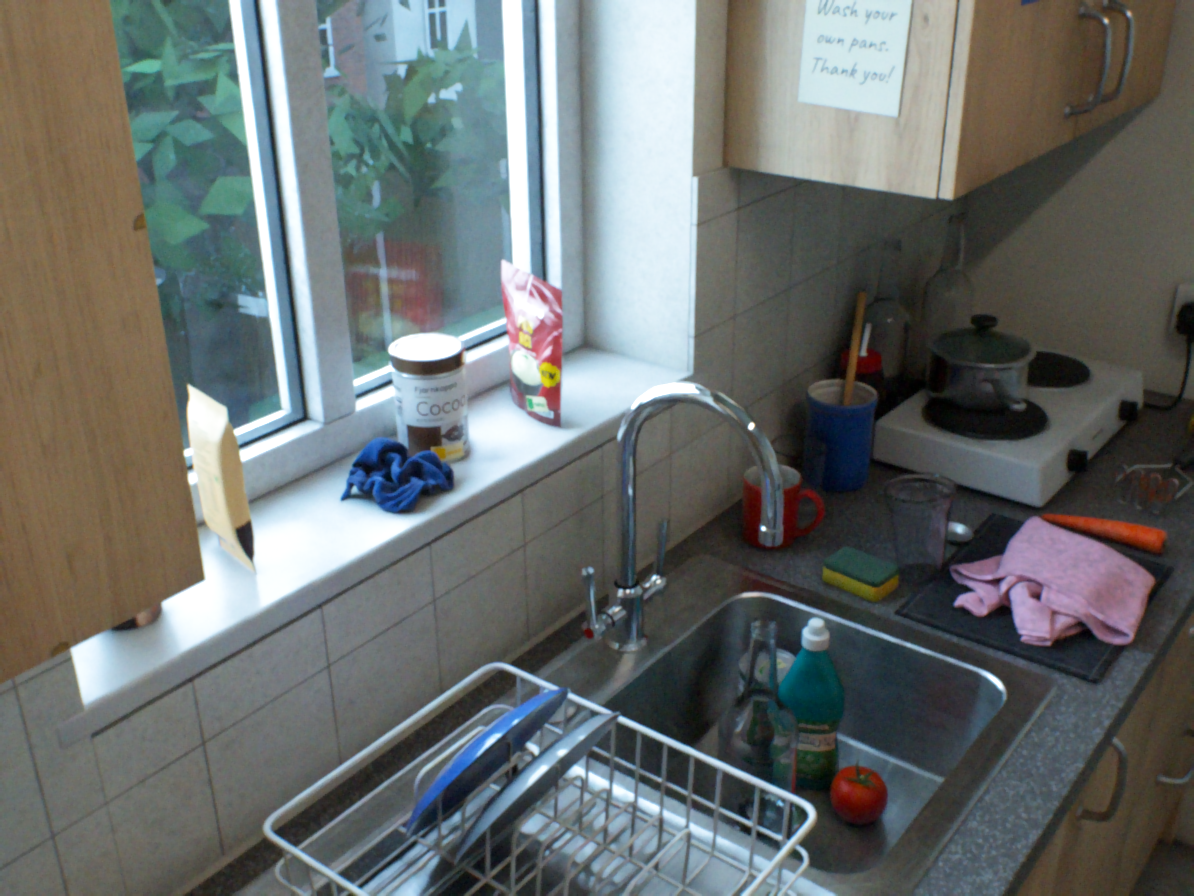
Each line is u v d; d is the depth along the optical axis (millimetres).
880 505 1855
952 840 1233
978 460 1856
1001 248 2306
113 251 620
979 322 1950
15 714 992
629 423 1399
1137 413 2036
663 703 1542
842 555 1667
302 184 1311
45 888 1058
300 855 1051
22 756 1007
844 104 1497
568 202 1671
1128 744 1768
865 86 1473
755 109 1573
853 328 1907
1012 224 2278
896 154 1481
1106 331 2242
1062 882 1629
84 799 1066
